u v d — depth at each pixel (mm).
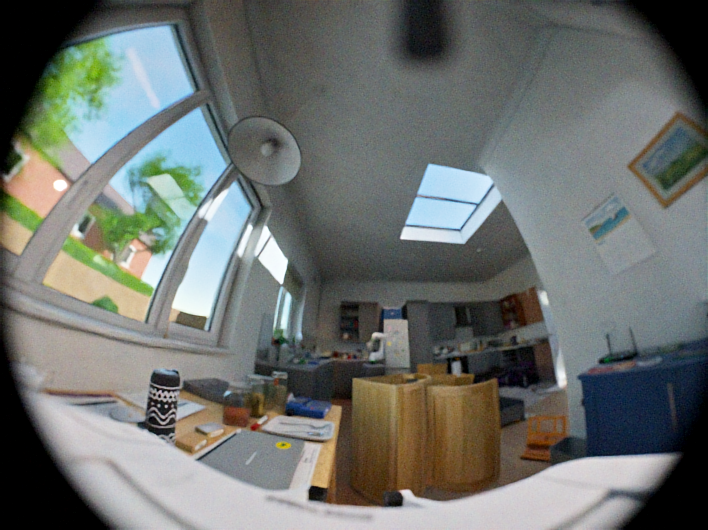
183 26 314
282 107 1403
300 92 1294
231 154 617
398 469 649
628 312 431
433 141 1731
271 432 422
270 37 820
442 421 840
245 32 655
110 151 294
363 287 5176
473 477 570
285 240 2273
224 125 982
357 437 950
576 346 721
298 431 459
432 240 3424
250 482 175
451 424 800
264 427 431
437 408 903
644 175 318
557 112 769
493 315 4252
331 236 3384
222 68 646
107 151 291
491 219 2778
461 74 1080
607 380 330
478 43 811
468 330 4661
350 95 1350
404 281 5271
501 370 3364
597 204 634
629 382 237
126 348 358
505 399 1684
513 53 790
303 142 1775
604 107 423
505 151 1444
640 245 387
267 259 1784
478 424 746
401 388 909
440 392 935
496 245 3480
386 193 2453
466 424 764
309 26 794
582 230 762
